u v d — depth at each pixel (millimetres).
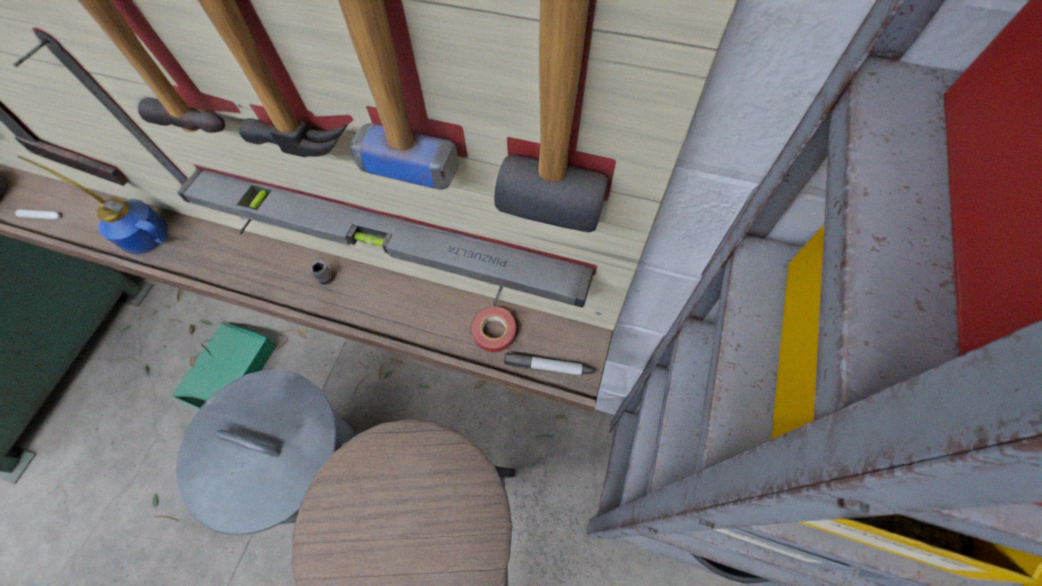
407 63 450
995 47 283
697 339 716
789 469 265
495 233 660
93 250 926
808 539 407
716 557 786
